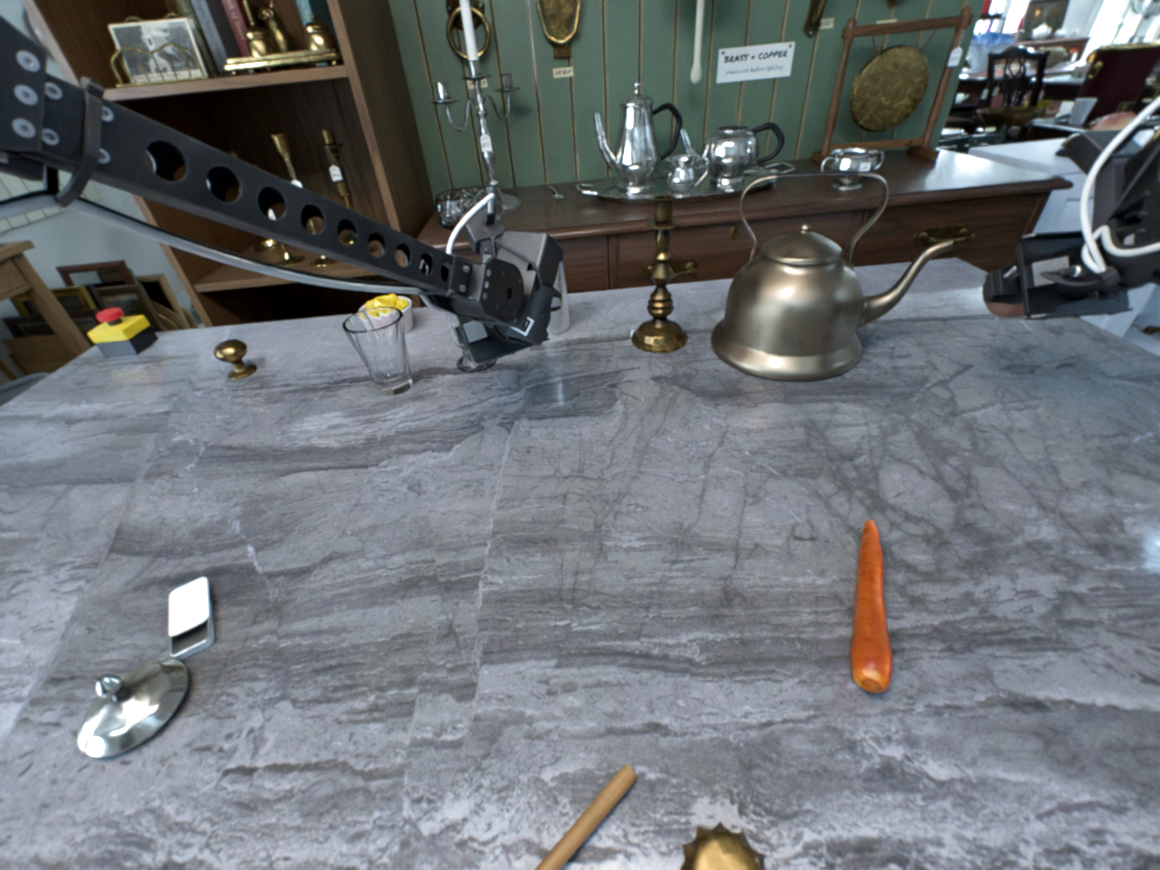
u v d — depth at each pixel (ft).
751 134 3.806
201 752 1.250
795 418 2.133
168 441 2.381
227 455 2.251
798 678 1.276
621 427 2.181
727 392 2.331
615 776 1.109
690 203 3.649
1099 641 1.289
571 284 3.695
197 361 3.059
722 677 1.294
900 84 3.974
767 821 1.050
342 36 2.876
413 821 1.100
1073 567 1.464
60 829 1.142
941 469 1.824
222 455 2.254
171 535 1.872
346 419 2.408
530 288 1.793
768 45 4.069
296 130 4.220
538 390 2.478
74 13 2.956
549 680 1.324
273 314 4.715
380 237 1.323
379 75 3.390
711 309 3.060
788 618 1.409
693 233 3.519
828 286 2.193
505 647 1.408
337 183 3.702
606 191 4.134
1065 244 1.738
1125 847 0.973
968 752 1.119
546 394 2.443
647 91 4.222
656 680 1.301
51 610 1.639
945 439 1.951
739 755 1.150
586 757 1.172
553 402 2.381
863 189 3.573
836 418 2.110
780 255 2.252
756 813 1.062
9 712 1.373
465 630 1.460
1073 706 1.175
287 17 3.783
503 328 1.939
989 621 1.355
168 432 2.444
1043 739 1.127
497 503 1.868
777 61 4.136
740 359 2.436
